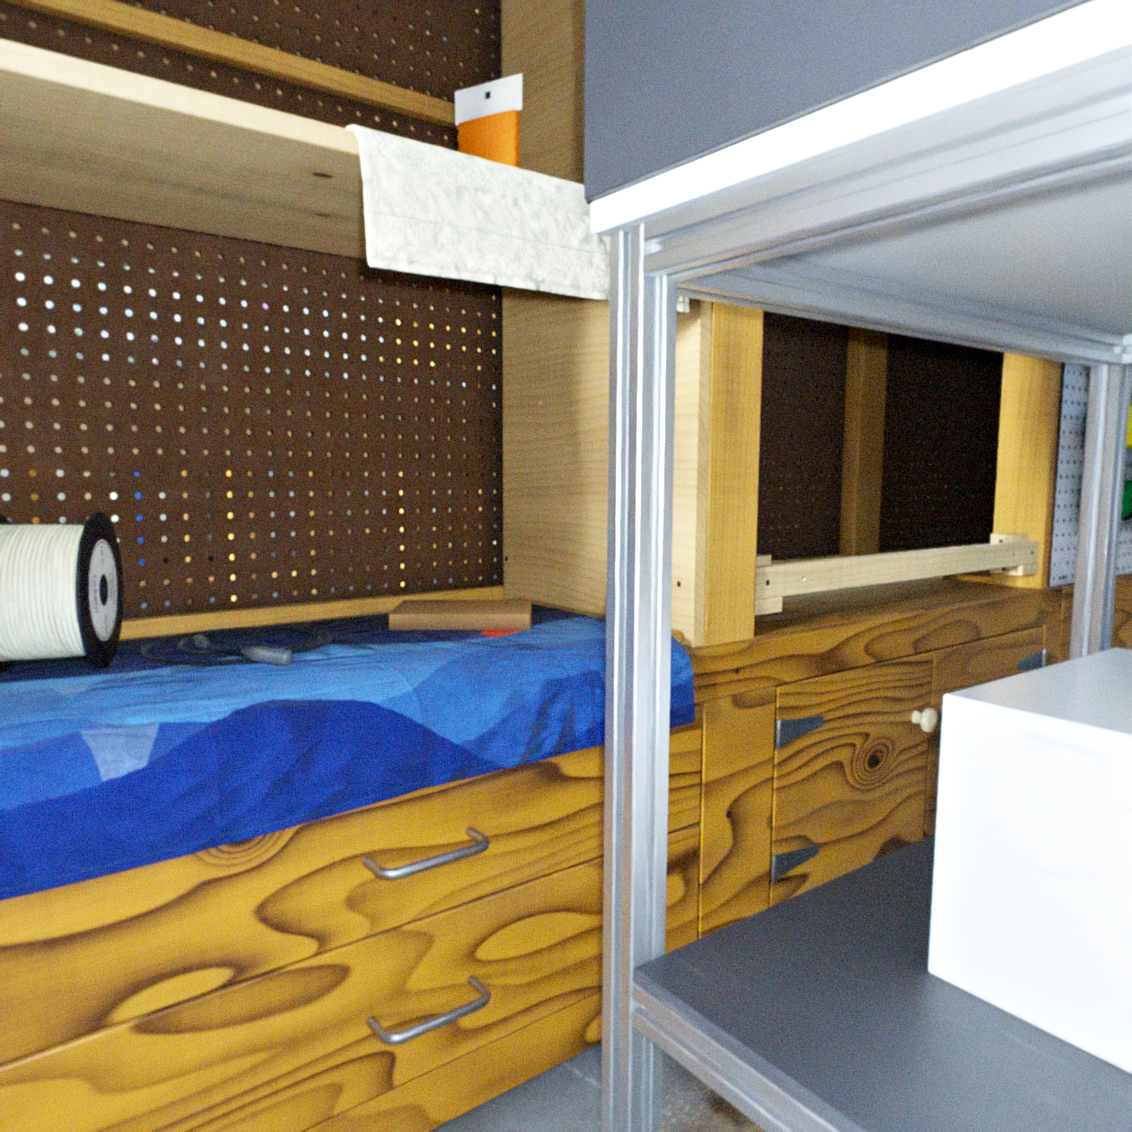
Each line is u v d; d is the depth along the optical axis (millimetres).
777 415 1642
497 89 899
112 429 958
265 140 666
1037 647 1454
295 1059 697
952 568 1308
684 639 976
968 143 415
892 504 1908
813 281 714
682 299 898
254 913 665
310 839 688
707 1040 592
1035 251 668
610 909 672
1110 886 544
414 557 1198
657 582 637
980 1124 498
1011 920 596
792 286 694
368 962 730
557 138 1100
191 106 616
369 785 700
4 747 569
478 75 1190
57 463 926
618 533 637
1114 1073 541
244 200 814
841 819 1143
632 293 606
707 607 975
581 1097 836
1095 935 553
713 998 617
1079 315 935
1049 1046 567
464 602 1047
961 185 412
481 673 789
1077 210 564
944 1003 612
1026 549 1451
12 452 900
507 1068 839
